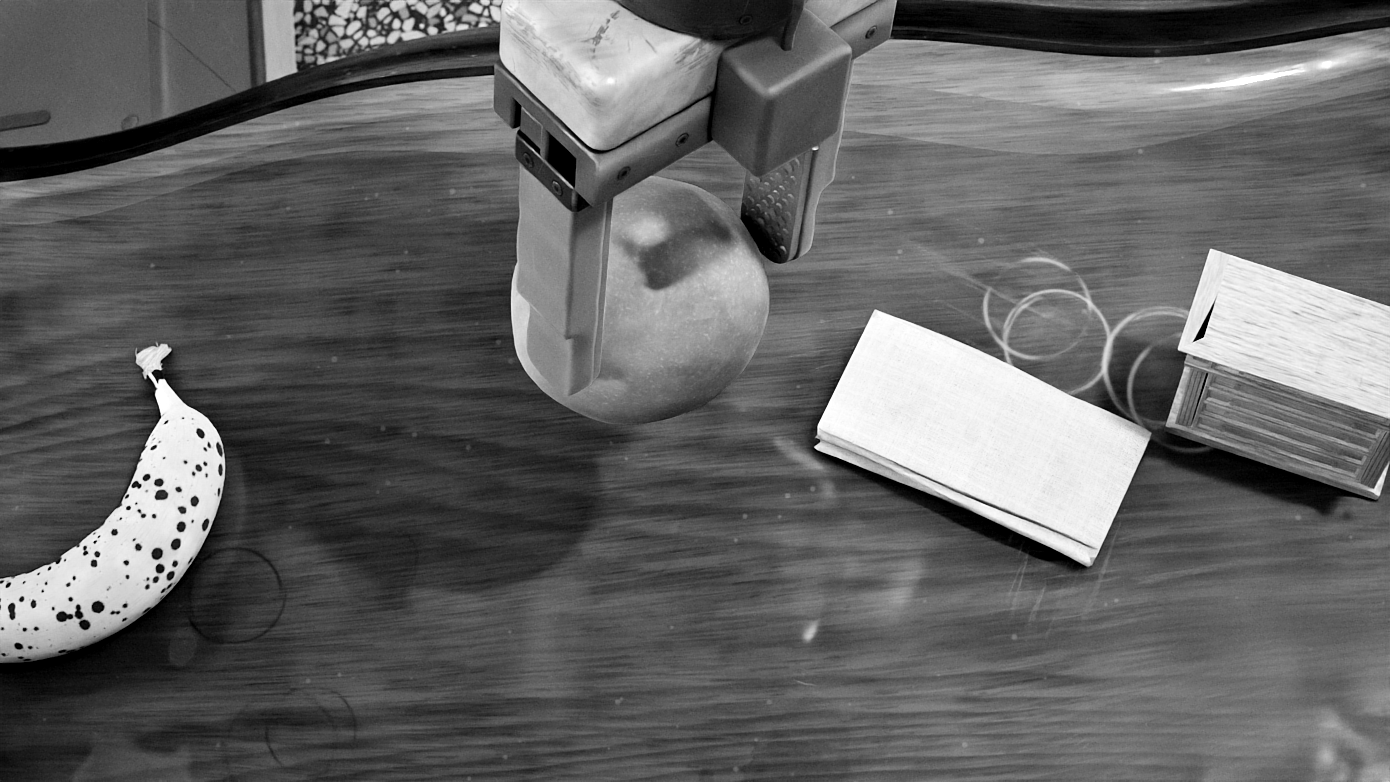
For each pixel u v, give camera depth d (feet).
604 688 3.506
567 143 2.470
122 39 5.652
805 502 3.562
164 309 3.720
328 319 3.696
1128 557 3.504
